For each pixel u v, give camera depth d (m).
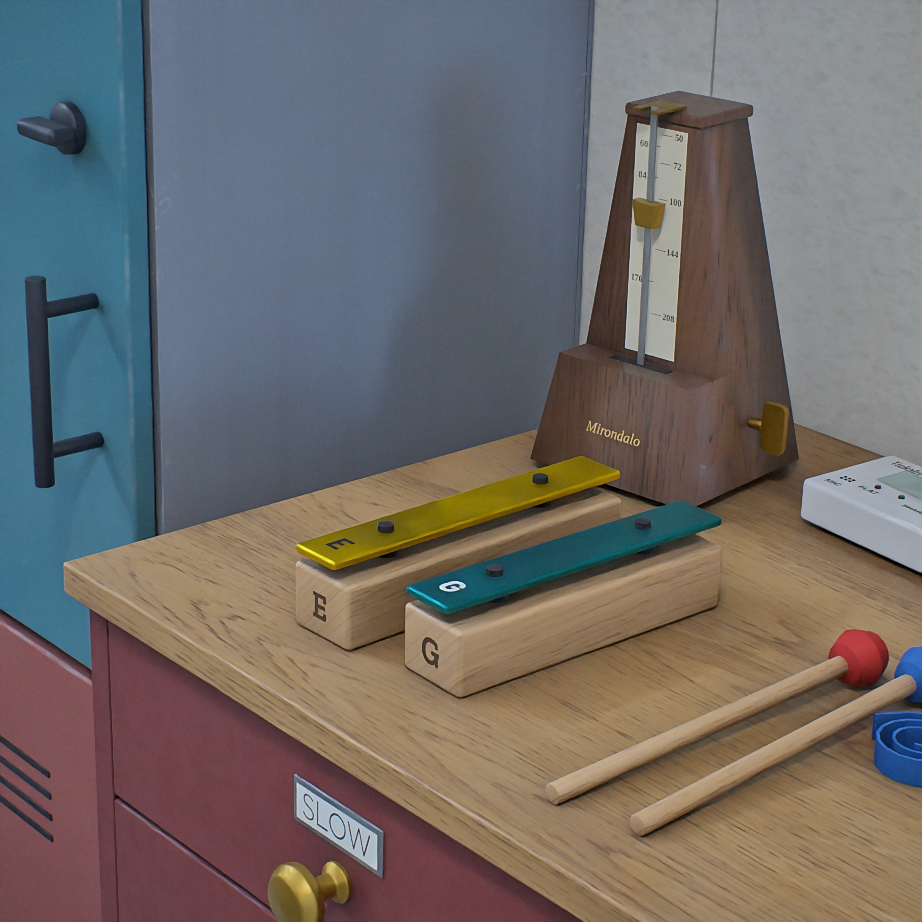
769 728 0.996
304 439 1.370
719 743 0.982
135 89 1.221
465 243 1.410
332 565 1.042
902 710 1.016
